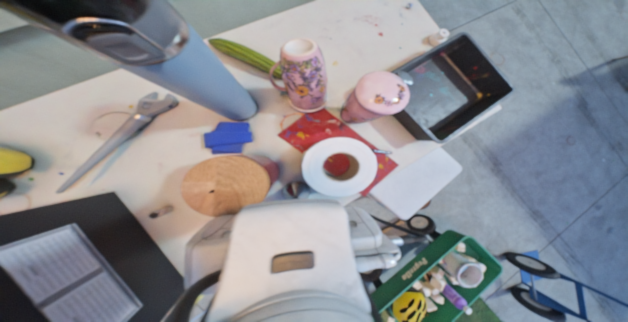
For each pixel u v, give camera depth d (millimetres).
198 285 69
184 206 284
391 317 794
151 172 279
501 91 360
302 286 65
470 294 838
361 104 206
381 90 199
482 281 858
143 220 273
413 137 365
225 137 280
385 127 355
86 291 183
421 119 366
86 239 208
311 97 254
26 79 265
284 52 184
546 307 1096
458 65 381
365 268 114
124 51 90
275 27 327
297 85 224
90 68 294
